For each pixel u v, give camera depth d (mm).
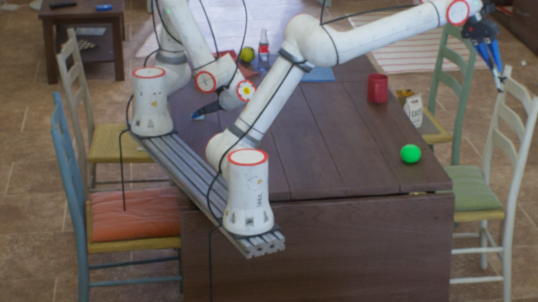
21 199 4897
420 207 3304
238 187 2859
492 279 3889
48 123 5791
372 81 3956
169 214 3672
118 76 6424
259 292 3343
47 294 4103
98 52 6534
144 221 3623
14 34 7371
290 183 3315
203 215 3215
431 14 2907
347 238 3311
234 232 2904
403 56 6869
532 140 5549
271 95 2952
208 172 3315
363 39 2847
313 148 3577
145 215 3665
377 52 6935
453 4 2911
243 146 2960
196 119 3825
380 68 6660
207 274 3294
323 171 3400
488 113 5919
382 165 3443
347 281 3371
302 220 3266
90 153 4285
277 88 2924
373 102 3987
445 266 3398
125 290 4130
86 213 3797
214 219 3047
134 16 7794
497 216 3774
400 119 3827
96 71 6617
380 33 2862
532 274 4239
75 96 4347
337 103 3983
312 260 3325
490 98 6145
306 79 4223
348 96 4055
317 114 3876
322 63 2868
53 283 4181
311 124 3783
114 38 6322
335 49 2826
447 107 6009
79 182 3816
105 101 6113
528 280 4195
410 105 4463
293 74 2948
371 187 3291
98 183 4688
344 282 3371
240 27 7520
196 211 3208
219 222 2922
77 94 4372
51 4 6311
